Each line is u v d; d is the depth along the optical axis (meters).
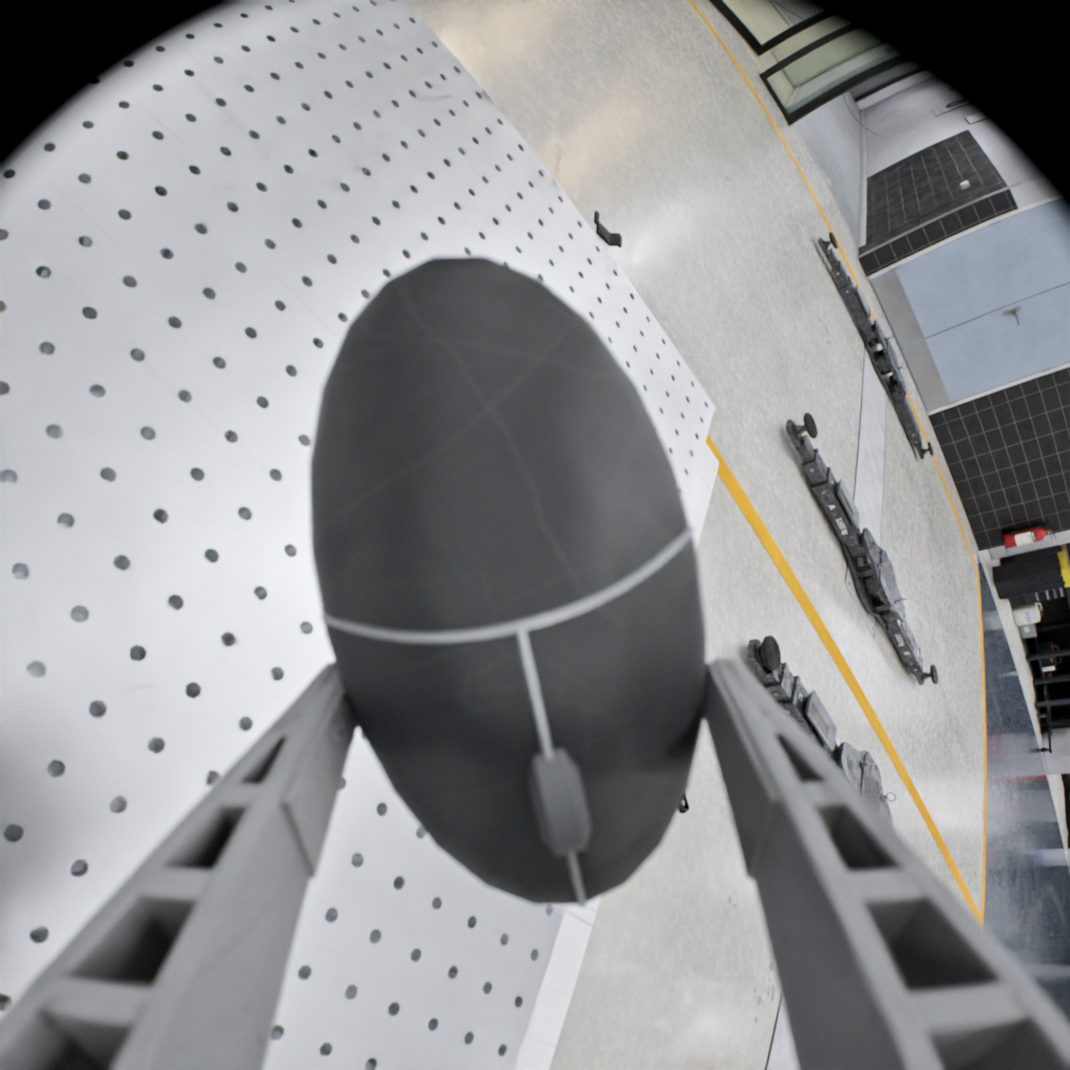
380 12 0.370
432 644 0.078
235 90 0.286
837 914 0.057
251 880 0.066
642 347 0.520
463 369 0.077
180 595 0.241
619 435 0.082
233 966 0.060
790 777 0.074
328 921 0.264
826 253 4.011
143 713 0.225
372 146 0.346
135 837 0.216
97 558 0.222
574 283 0.466
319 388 0.299
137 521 0.234
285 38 0.312
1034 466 5.691
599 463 0.079
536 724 0.079
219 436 0.261
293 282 0.297
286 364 0.288
